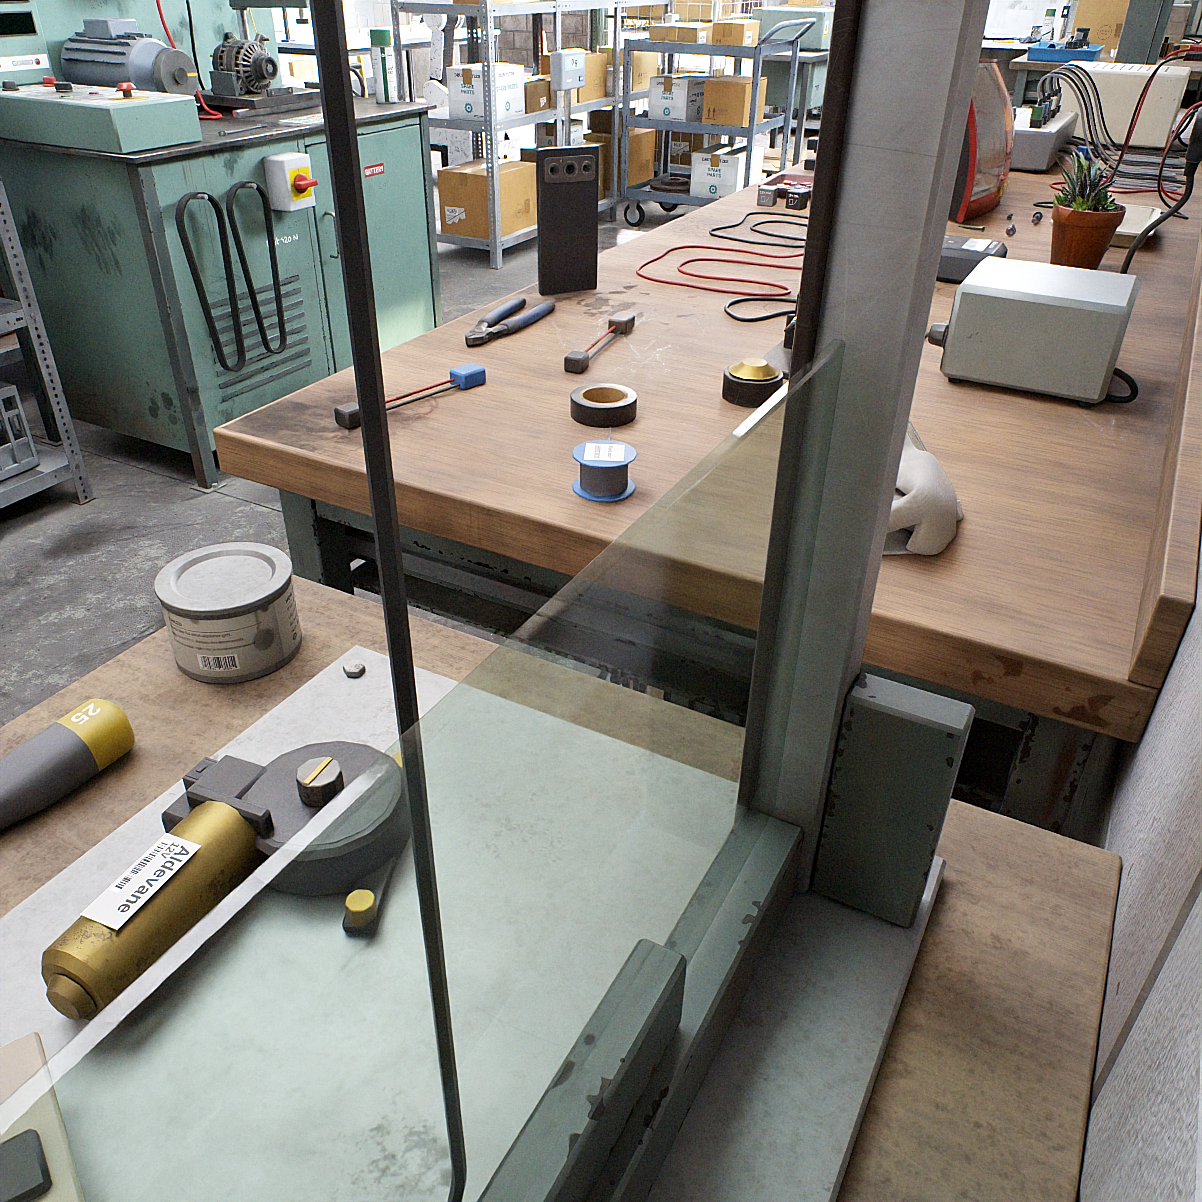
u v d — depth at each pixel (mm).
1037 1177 385
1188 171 973
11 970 443
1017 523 746
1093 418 918
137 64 2573
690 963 397
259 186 2569
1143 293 1264
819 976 445
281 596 633
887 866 454
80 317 2666
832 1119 391
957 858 521
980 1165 389
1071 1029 438
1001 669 619
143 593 2314
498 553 778
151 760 576
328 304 2967
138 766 571
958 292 940
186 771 568
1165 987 348
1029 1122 403
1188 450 714
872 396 349
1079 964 467
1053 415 923
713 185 5196
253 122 2737
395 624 200
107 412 2809
